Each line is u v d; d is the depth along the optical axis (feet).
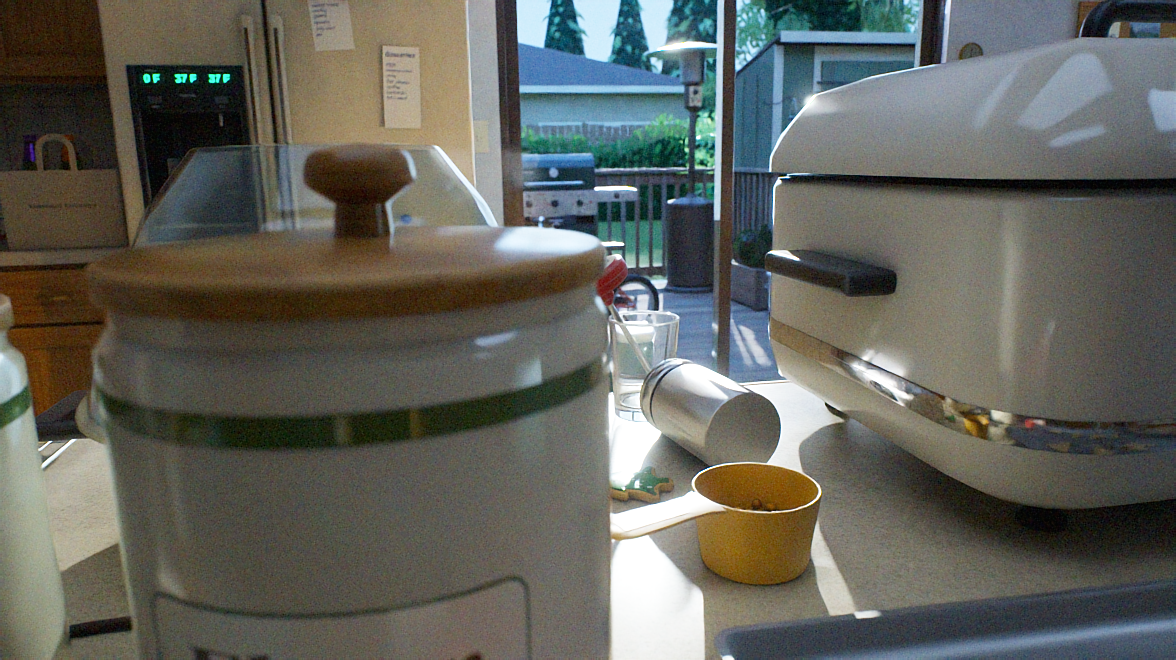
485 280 0.635
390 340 0.619
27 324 7.450
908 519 1.664
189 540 0.645
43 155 8.905
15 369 0.917
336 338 0.608
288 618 0.639
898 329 1.694
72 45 7.871
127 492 0.681
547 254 0.710
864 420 1.893
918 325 1.624
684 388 1.986
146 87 6.722
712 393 1.896
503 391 0.658
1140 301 1.348
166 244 0.843
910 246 1.635
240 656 0.653
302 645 0.643
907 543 1.562
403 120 7.171
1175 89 1.329
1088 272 1.346
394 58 7.052
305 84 6.975
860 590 1.396
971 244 1.461
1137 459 1.409
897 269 1.685
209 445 0.616
